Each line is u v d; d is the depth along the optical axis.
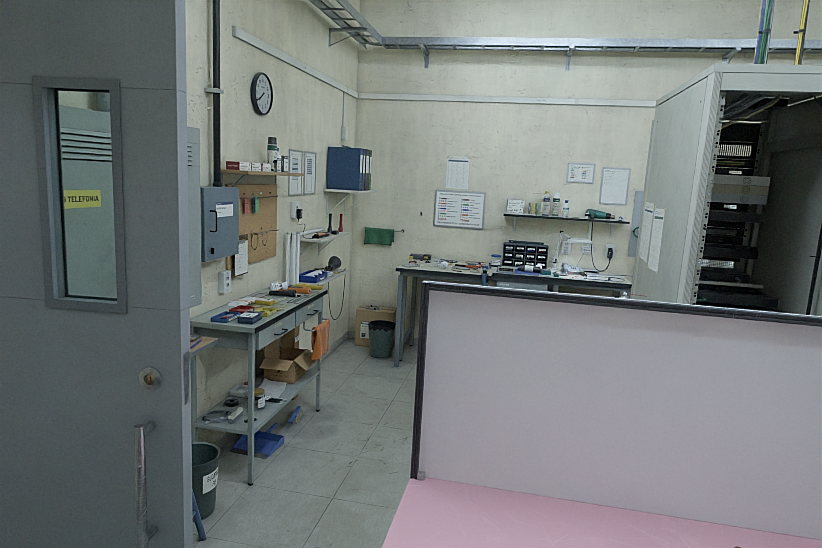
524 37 4.967
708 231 2.971
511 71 5.033
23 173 1.212
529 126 5.076
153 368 1.254
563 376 1.483
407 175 5.364
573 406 1.490
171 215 1.193
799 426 1.383
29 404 1.305
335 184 4.692
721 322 1.382
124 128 1.173
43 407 1.303
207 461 2.788
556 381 1.489
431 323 1.535
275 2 3.539
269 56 3.522
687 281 2.210
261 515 2.714
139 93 1.157
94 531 1.344
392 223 5.467
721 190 2.762
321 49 4.363
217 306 3.165
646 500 1.489
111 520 1.334
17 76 1.178
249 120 3.342
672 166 2.543
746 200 2.747
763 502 1.429
